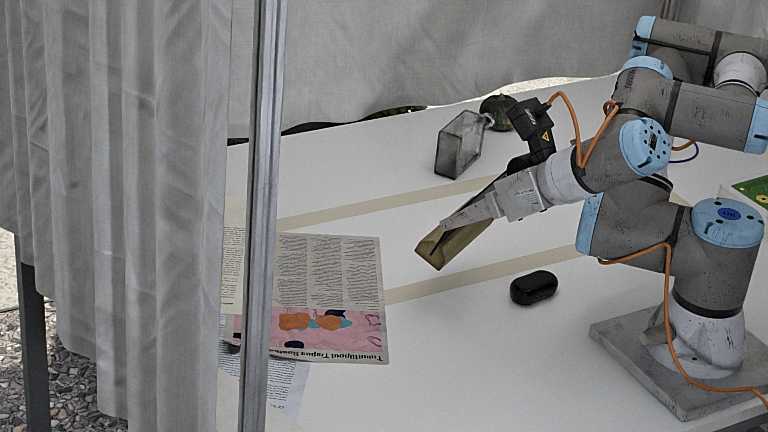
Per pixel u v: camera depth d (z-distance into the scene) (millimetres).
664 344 1690
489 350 1722
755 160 2236
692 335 1667
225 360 1655
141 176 1312
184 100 1175
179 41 1149
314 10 2106
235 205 1968
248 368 1202
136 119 1282
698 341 1675
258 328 1188
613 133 1478
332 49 2150
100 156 1375
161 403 1379
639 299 1853
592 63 2441
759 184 2084
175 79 1171
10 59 1643
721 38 1687
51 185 1560
